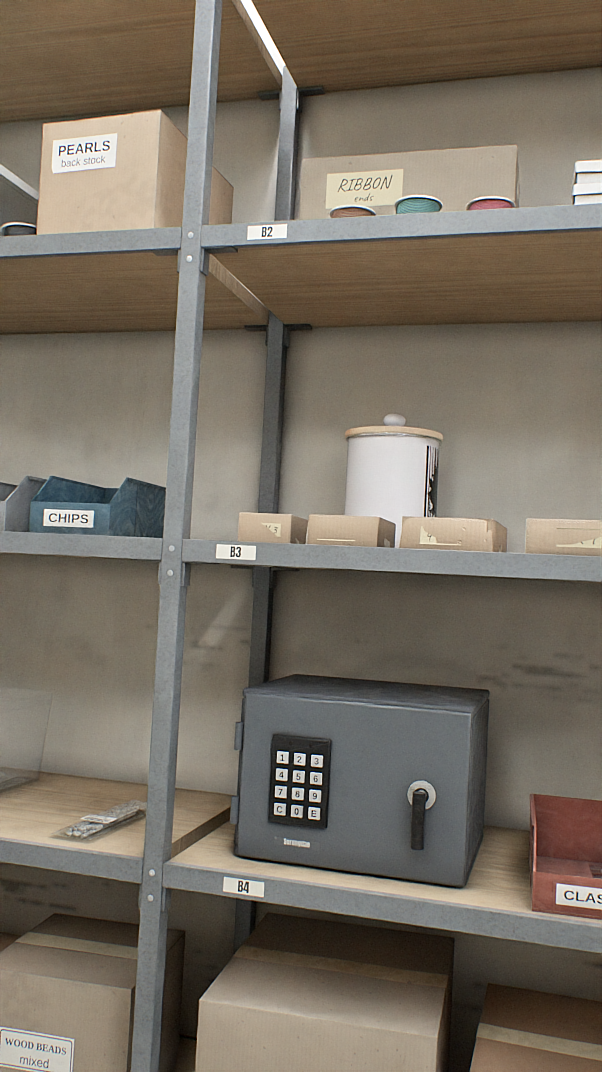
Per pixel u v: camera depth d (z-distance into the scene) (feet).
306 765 4.487
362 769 4.436
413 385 5.803
